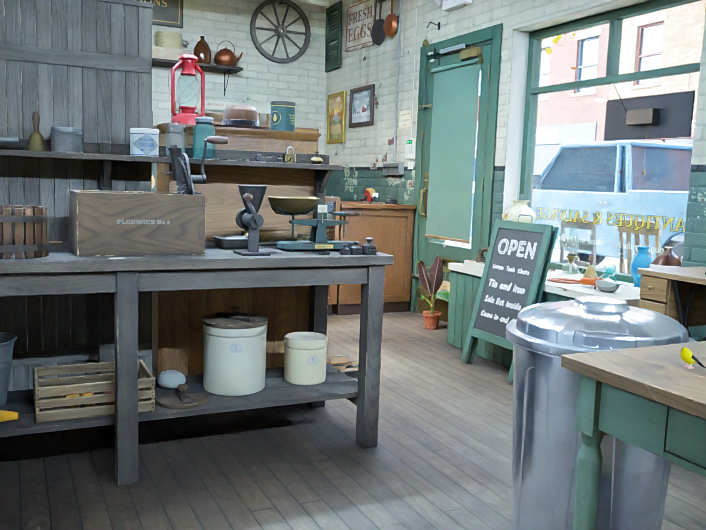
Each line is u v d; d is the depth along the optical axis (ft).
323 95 24.865
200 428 10.030
